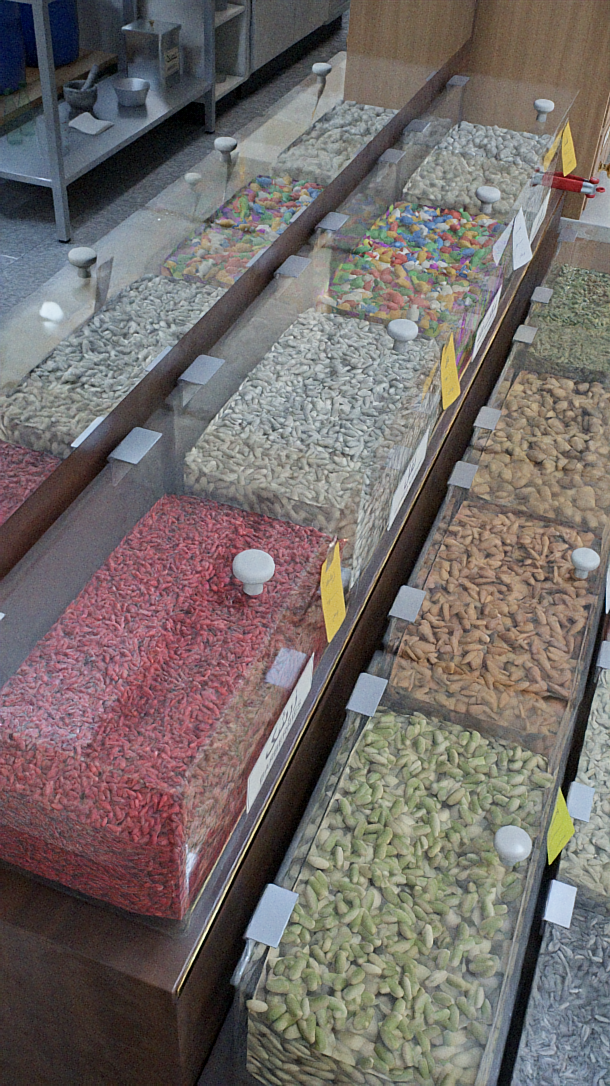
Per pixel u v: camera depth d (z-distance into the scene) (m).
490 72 1.681
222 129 0.823
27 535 0.712
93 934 0.670
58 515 0.747
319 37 0.973
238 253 0.929
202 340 0.915
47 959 0.694
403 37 1.242
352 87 1.109
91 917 0.679
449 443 1.182
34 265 0.621
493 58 1.666
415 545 1.146
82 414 0.731
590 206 1.823
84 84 0.619
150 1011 0.684
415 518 1.086
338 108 1.083
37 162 0.595
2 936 0.698
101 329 0.723
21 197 0.589
